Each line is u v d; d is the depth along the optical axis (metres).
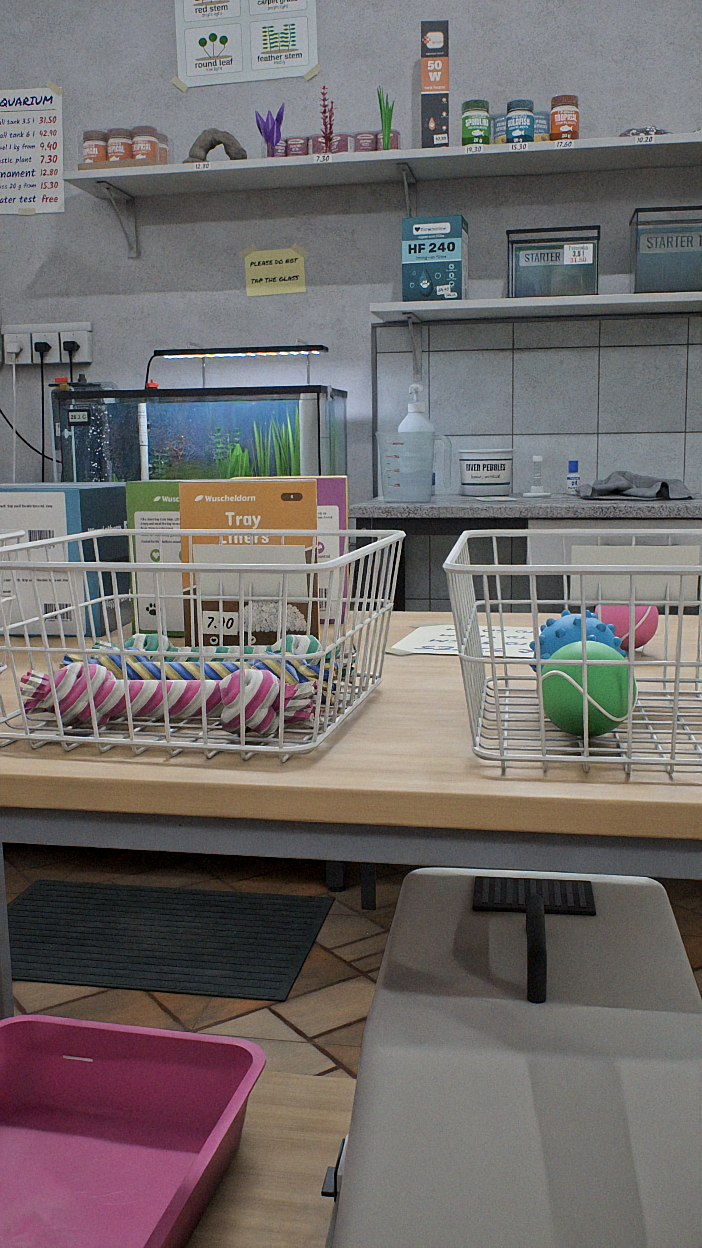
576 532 0.893
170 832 0.694
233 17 2.614
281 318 2.708
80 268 2.778
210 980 2.044
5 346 2.806
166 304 2.754
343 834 0.673
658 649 1.072
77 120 2.721
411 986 0.938
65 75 2.709
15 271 2.810
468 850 0.661
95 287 2.779
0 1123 1.332
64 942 2.209
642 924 1.052
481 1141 0.838
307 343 2.613
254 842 0.685
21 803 0.690
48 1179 1.230
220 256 2.711
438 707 0.849
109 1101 1.354
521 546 2.685
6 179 2.774
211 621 1.066
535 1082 0.831
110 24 2.670
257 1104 1.375
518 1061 0.832
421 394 2.670
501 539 2.691
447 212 2.600
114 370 2.804
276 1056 1.795
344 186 2.632
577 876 1.172
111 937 2.231
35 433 2.869
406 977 0.955
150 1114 1.341
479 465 2.507
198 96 2.660
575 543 2.160
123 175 2.497
